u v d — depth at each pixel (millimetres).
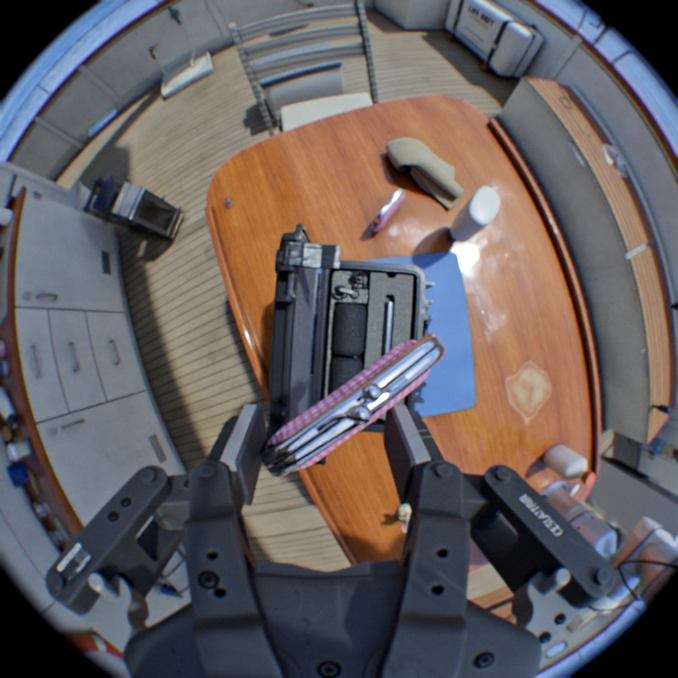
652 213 692
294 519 1312
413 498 75
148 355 1345
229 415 1318
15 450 357
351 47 580
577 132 730
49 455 502
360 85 1227
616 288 901
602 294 1027
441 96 499
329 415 86
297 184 528
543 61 760
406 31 1179
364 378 100
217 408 1321
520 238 500
